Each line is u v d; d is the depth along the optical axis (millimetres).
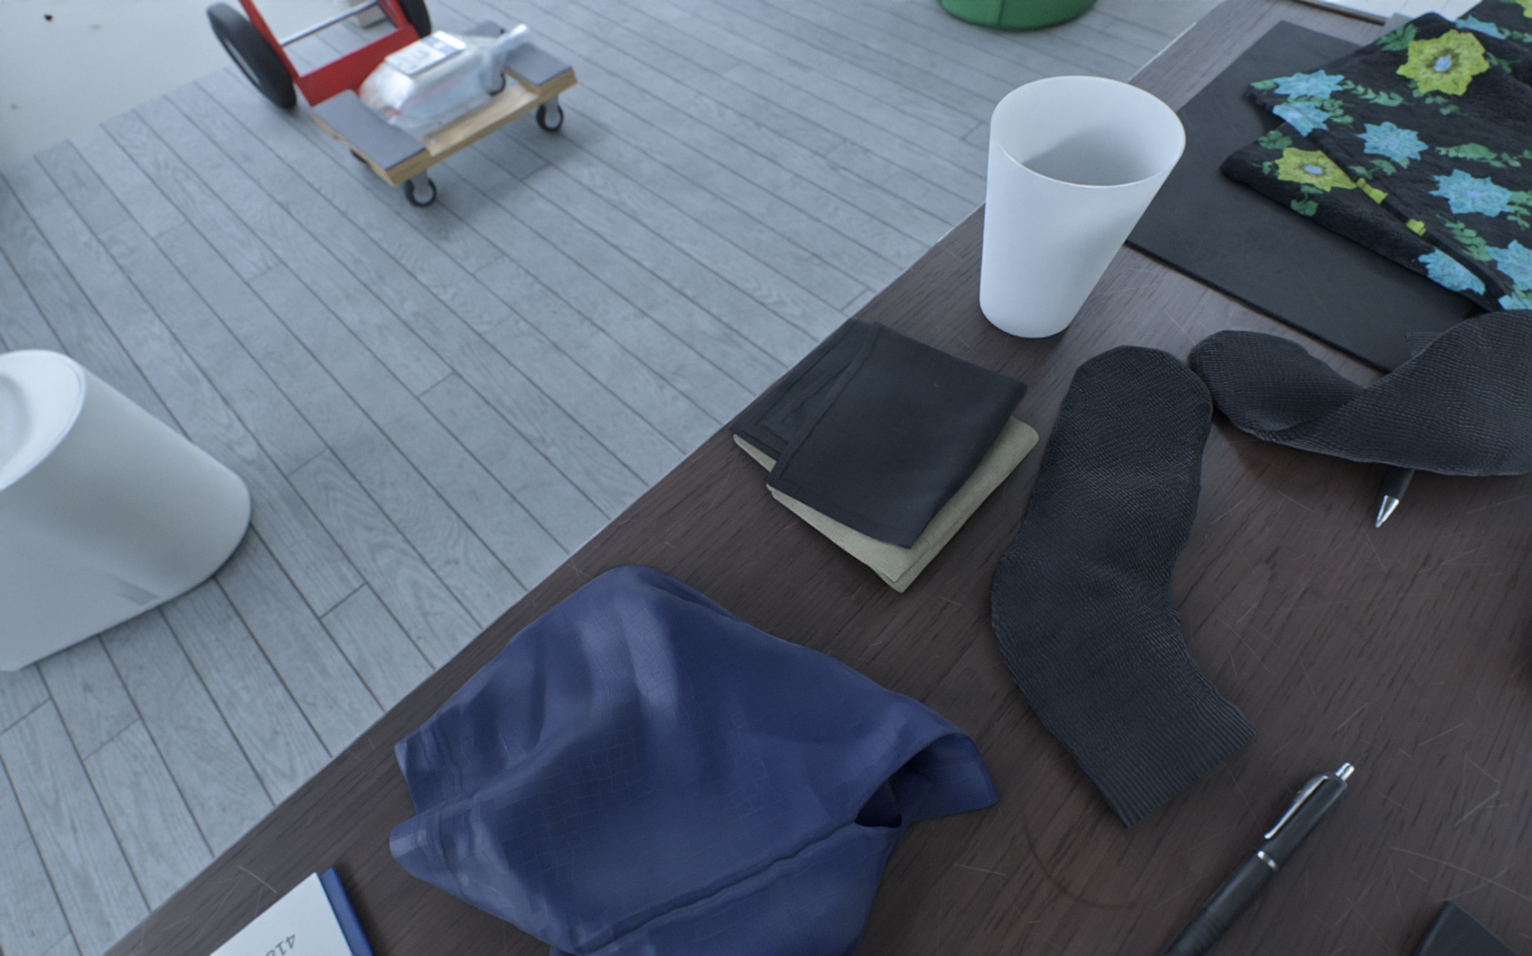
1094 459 375
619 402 1354
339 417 1371
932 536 345
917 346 402
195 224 1704
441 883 278
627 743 307
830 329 1422
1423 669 319
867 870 275
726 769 301
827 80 1881
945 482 354
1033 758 308
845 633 342
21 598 1031
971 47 1928
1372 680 318
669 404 1345
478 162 1775
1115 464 373
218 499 1186
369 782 317
